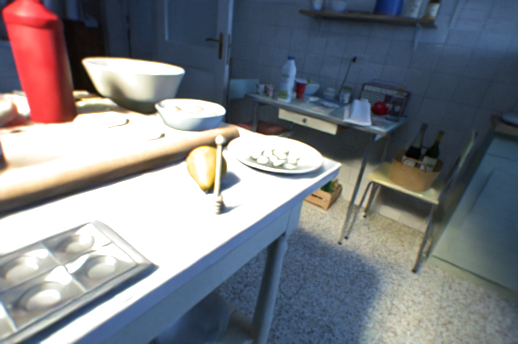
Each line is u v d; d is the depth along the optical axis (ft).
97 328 0.725
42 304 0.736
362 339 3.833
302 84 5.966
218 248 1.069
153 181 1.420
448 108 5.577
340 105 5.872
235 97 6.821
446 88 5.499
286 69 5.237
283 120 7.905
